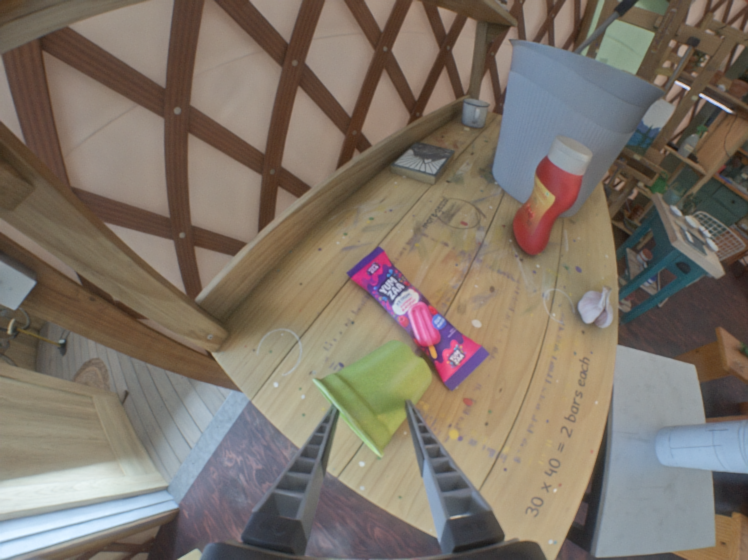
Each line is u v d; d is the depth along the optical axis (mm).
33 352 1066
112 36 128
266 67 375
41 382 465
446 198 404
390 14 399
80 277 263
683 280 561
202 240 522
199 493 727
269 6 267
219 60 296
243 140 452
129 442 743
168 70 223
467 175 447
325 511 739
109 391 921
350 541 655
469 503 71
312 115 556
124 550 348
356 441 211
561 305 276
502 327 268
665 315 1048
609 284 286
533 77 218
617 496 205
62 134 151
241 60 326
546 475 166
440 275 315
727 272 1149
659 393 286
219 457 853
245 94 391
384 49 481
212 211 523
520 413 210
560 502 145
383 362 192
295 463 92
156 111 260
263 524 50
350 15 378
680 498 153
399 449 205
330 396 158
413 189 423
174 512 618
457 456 195
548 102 225
